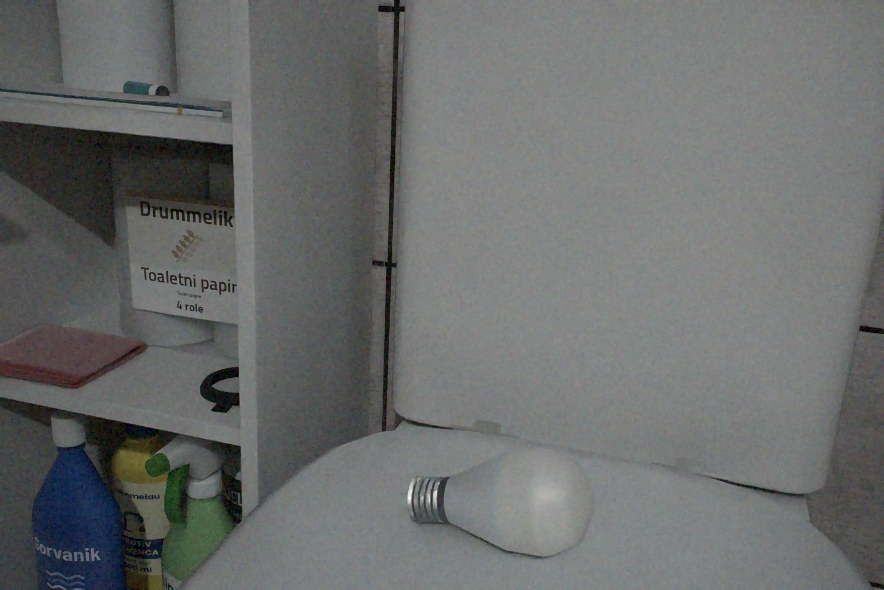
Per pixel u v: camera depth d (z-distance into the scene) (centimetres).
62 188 87.8
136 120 64.4
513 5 60.8
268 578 45.4
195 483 78.6
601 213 63.0
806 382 61.9
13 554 88.5
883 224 73.2
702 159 59.8
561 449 61.2
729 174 59.5
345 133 77.4
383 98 83.7
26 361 78.2
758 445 64.3
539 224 64.7
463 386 70.6
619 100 60.4
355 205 82.0
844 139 56.8
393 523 50.5
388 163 85.5
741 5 56.4
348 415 87.9
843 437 79.2
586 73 60.6
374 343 91.7
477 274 67.4
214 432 70.5
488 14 61.5
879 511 80.2
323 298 77.7
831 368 61.4
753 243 60.3
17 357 79.0
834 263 59.1
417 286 69.3
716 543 50.3
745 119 58.3
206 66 74.7
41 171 84.8
